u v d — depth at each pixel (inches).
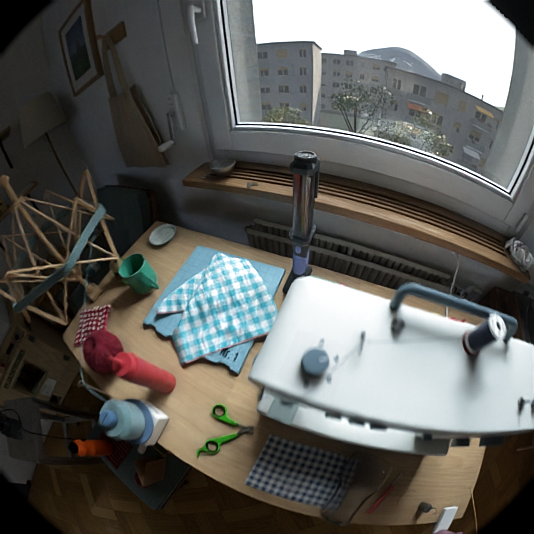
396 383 5.84
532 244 13.77
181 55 17.08
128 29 13.51
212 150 29.11
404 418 4.98
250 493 9.97
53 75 20.36
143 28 13.62
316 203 21.34
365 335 6.77
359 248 27.72
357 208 20.22
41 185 33.89
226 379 16.51
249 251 25.83
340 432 10.66
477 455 7.68
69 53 15.24
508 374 4.59
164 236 28.65
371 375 6.18
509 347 5.33
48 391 28.37
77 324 19.81
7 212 21.41
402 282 24.92
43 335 31.64
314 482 10.35
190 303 19.80
